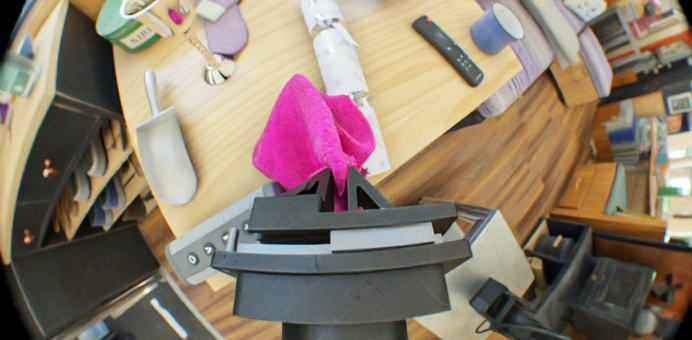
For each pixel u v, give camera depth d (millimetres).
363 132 221
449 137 966
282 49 273
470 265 447
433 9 318
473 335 446
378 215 79
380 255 69
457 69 308
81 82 149
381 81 293
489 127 1012
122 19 151
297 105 224
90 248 374
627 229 483
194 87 251
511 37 257
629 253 404
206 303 752
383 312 59
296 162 247
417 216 77
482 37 299
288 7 277
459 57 301
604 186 785
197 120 251
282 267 67
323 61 239
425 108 302
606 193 739
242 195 258
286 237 85
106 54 225
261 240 87
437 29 296
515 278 474
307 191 110
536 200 1062
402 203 915
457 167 966
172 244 179
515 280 474
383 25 299
